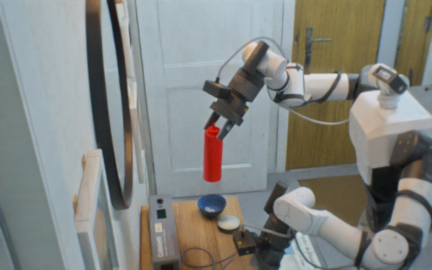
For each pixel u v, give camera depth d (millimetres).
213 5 2678
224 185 3304
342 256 2779
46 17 548
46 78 522
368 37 3131
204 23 2725
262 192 3355
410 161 1178
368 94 1459
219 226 1655
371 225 1586
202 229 1677
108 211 780
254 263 1373
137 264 1466
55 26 592
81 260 560
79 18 782
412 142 1169
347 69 3229
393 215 1142
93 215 618
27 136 403
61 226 476
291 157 3534
